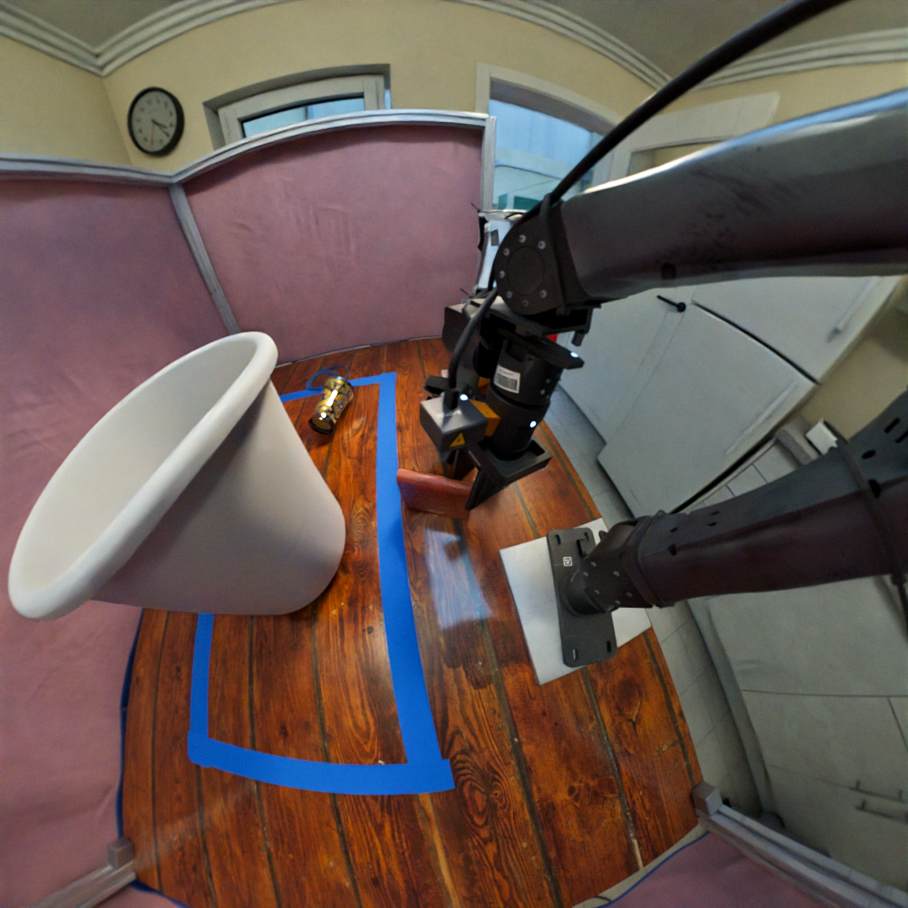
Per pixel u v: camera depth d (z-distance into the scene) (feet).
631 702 0.526
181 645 0.531
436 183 1.275
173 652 0.493
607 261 0.234
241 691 0.498
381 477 1.273
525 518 1.124
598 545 0.608
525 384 0.547
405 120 0.747
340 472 1.290
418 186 1.280
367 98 1.120
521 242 0.346
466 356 0.659
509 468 0.733
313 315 1.993
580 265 0.268
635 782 0.289
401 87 1.032
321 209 1.232
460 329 0.633
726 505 0.291
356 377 1.972
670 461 2.712
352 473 1.287
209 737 0.311
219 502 0.324
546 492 1.221
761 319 1.068
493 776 0.403
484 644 0.757
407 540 1.046
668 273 0.195
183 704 0.357
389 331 2.357
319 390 1.847
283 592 0.589
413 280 1.999
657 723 0.435
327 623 0.773
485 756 0.460
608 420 4.722
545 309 0.396
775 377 1.100
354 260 1.689
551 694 0.607
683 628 2.285
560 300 0.355
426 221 1.554
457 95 1.224
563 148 6.278
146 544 0.185
